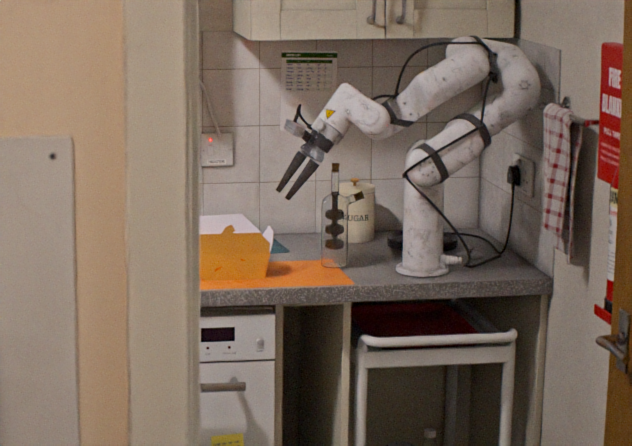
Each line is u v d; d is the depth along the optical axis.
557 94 3.643
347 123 3.721
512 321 3.991
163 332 1.656
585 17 3.453
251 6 3.844
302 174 3.704
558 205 3.469
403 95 3.761
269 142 4.223
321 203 4.265
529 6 3.834
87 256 1.651
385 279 3.751
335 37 3.871
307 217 4.270
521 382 3.927
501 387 4.094
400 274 3.798
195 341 1.704
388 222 4.288
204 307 3.766
